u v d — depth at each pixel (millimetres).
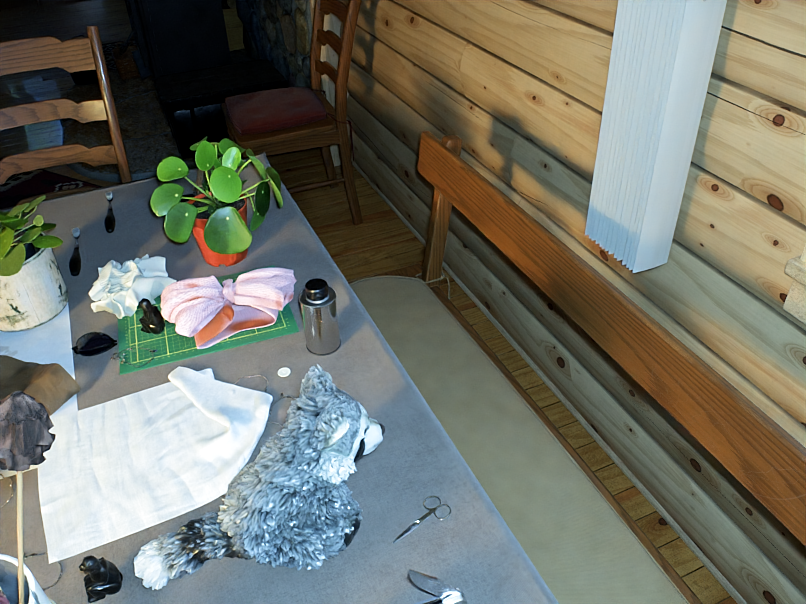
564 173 1759
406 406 1020
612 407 1834
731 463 921
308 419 756
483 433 1324
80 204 1571
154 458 955
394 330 1584
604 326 1128
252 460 950
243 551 801
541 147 1834
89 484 920
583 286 1164
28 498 903
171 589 794
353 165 3423
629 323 1072
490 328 2371
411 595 782
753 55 1121
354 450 766
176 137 3383
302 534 795
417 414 1004
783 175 1132
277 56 3945
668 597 1047
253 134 2595
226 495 816
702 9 1067
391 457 948
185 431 995
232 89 3332
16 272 1094
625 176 1313
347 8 2423
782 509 853
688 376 973
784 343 1232
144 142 3639
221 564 820
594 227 1444
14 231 1178
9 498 901
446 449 947
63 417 1022
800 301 1141
